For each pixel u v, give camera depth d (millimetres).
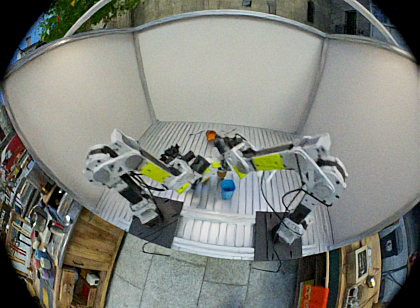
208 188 677
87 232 601
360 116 322
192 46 649
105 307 424
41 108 164
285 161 252
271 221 489
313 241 440
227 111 1011
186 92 929
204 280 925
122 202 600
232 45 618
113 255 845
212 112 1039
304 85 702
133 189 313
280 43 533
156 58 718
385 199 164
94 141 542
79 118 407
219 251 429
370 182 265
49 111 214
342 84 401
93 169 198
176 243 448
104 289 535
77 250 446
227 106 977
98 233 718
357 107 331
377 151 234
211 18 480
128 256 1014
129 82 716
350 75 316
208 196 657
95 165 200
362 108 298
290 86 744
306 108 824
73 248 415
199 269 1008
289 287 765
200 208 600
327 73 508
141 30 524
